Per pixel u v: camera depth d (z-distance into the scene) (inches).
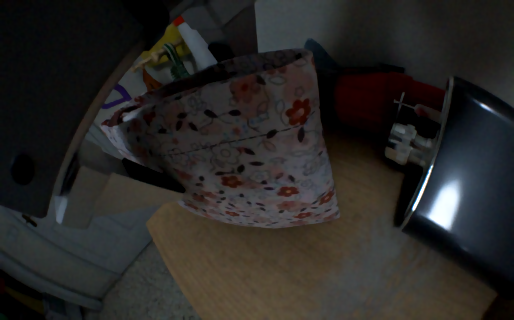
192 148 2.26
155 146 2.46
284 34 8.70
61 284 33.09
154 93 3.27
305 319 3.01
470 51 2.44
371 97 4.14
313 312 3.06
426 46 4.02
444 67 3.92
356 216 4.08
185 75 15.68
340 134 5.89
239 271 4.32
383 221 3.65
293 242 4.33
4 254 14.90
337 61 7.92
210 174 2.52
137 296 43.94
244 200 3.01
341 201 4.50
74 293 35.75
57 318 27.50
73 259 36.47
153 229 6.34
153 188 2.43
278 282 3.81
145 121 2.24
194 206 4.03
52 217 30.76
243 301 3.76
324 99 5.32
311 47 6.04
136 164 2.40
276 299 3.55
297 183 2.58
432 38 3.57
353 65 7.43
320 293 3.29
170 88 3.17
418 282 2.39
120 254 49.65
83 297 38.26
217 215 4.05
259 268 4.20
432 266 2.41
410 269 2.68
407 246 3.03
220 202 3.26
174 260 5.17
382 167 4.54
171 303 40.00
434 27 3.17
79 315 39.06
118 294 46.04
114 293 46.70
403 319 2.04
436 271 2.28
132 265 52.88
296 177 2.47
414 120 3.52
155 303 41.00
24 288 36.20
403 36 4.53
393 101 3.70
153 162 2.82
